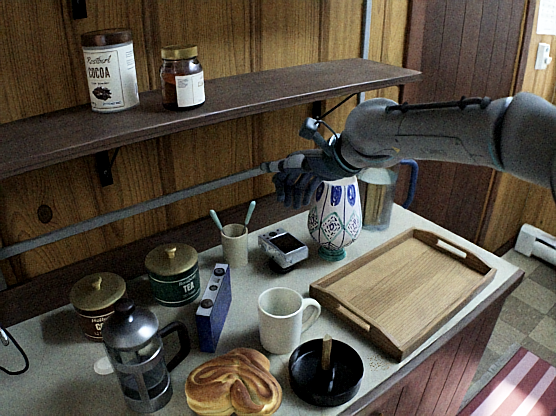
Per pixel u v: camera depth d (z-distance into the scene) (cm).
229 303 86.1
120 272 91.2
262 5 87.4
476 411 157.9
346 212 90.8
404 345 72.7
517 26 157.3
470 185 184.1
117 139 59.1
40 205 76.6
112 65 64.5
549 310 206.9
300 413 65.0
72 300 74.4
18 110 67.4
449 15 127.2
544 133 30.7
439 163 159.0
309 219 96.2
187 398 64.6
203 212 101.1
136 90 70.2
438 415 110.4
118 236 90.0
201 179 96.9
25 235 77.0
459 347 92.1
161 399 63.7
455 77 142.8
